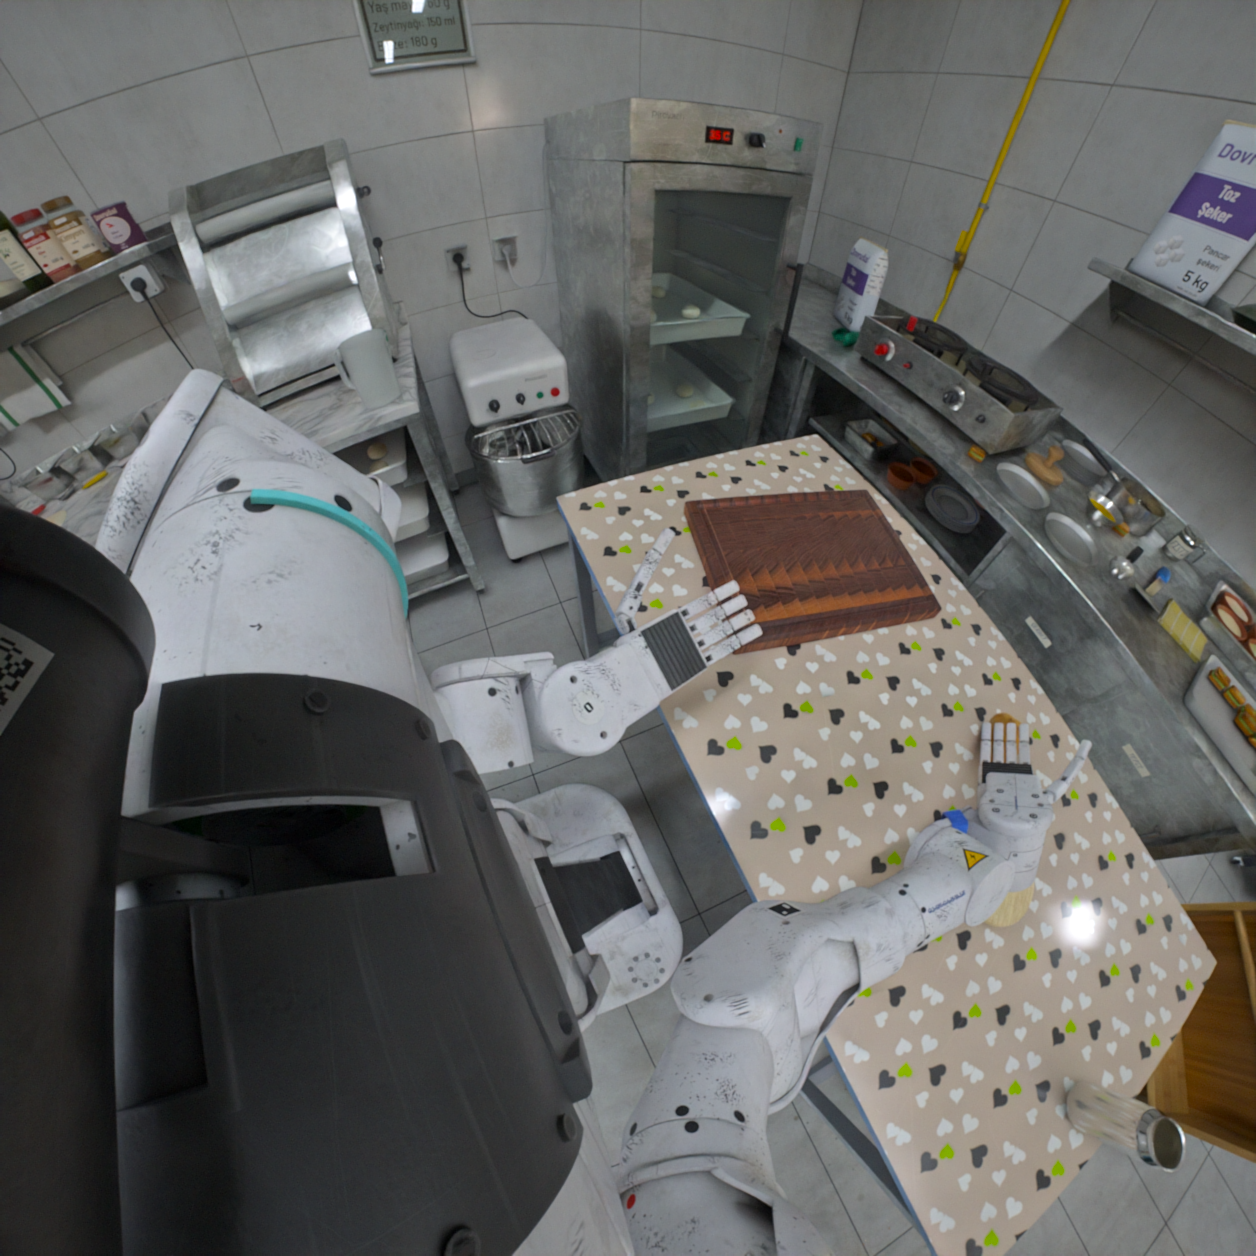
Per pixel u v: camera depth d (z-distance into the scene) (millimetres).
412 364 1129
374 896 64
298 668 84
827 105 1090
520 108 905
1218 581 703
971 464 918
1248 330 431
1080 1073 319
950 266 1130
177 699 61
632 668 405
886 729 631
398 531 1370
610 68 871
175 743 57
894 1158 305
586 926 501
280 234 808
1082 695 766
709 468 956
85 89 424
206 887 52
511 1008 72
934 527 1183
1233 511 640
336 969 51
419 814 90
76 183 537
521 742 364
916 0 675
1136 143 504
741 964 263
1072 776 405
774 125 694
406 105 788
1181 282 507
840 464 985
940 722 633
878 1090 355
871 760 605
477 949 76
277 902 52
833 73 988
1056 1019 365
